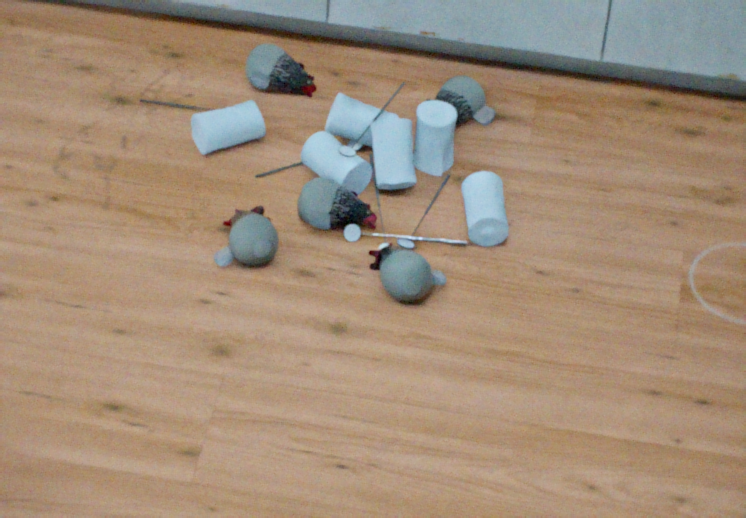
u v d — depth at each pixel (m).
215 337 2.710
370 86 3.112
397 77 3.131
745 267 2.854
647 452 2.595
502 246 2.864
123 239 2.840
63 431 2.577
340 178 2.885
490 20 3.034
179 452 2.560
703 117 3.093
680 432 2.622
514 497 2.531
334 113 2.944
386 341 2.718
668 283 2.823
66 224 2.857
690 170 3.001
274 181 2.943
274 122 3.040
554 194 2.949
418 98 3.096
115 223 2.863
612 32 3.010
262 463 2.553
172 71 3.118
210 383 2.649
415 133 3.035
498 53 3.160
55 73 3.102
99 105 3.051
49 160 2.955
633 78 3.149
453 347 2.715
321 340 2.714
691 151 3.033
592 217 2.916
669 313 2.780
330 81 3.117
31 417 2.592
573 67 3.154
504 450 2.587
